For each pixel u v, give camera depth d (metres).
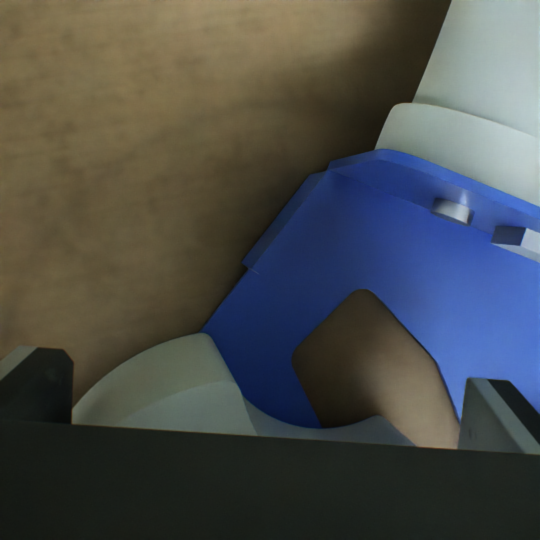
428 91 0.159
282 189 0.182
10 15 0.171
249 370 0.178
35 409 0.121
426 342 0.186
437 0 0.190
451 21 0.162
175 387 0.129
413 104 0.156
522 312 0.191
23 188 0.171
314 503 0.072
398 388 0.187
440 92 0.156
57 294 0.172
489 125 0.148
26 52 0.171
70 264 0.173
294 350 0.182
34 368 0.130
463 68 0.155
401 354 0.187
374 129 0.187
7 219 0.170
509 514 0.073
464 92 0.153
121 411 0.129
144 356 0.166
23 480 0.071
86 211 0.174
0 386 0.121
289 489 0.073
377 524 0.069
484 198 0.144
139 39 0.176
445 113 0.151
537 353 0.191
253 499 0.071
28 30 0.171
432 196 0.164
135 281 0.176
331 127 0.185
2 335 0.170
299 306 0.180
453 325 0.187
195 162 0.178
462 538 0.069
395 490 0.075
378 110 0.187
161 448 0.078
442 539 0.068
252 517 0.069
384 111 0.187
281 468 0.077
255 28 0.181
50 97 0.172
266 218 0.181
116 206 0.175
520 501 0.075
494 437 0.128
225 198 0.180
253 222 0.181
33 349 0.141
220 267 0.179
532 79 0.151
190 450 0.078
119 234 0.175
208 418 0.125
